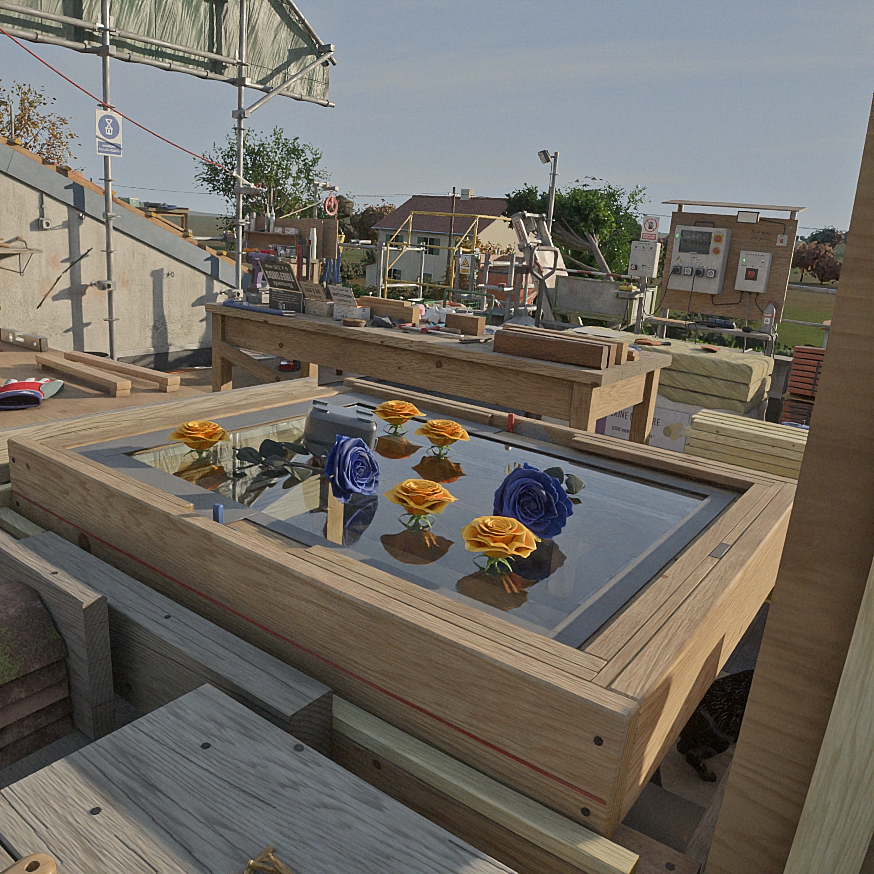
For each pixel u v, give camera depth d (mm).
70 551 929
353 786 573
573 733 585
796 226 5403
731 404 3897
